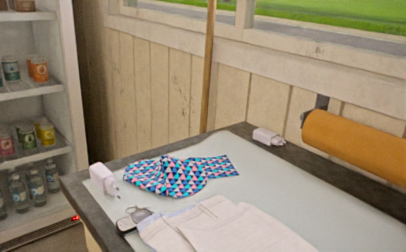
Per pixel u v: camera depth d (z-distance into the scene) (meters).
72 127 1.547
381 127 0.674
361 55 0.721
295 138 0.853
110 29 1.573
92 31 1.750
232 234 0.494
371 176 0.714
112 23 1.524
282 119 0.873
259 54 0.875
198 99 1.146
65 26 1.368
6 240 1.525
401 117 0.631
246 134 0.870
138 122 1.561
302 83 0.790
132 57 1.461
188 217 0.546
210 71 1.011
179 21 1.212
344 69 0.729
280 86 0.854
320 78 0.750
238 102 0.990
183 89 1.204
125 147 1.752
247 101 0.963
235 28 0.998
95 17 1.679
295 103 0.829
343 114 0.734
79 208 0.570
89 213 0.552
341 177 0.695
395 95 0.631
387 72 0.686
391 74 0.681
